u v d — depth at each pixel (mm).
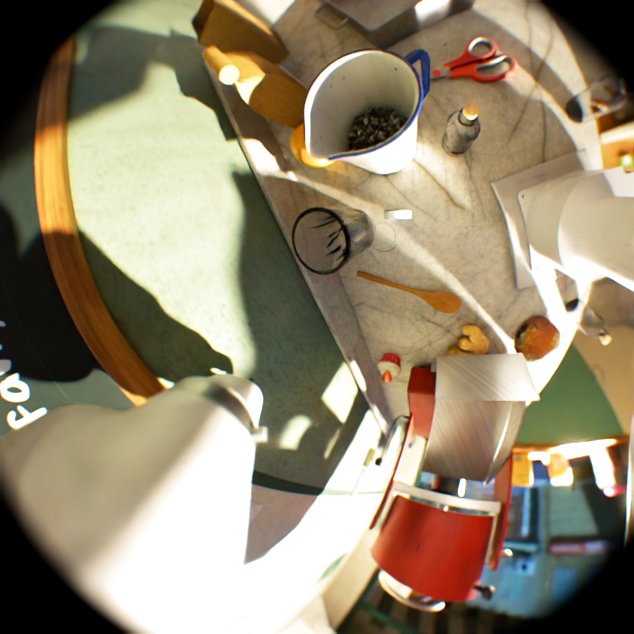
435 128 99
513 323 176
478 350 217
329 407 300
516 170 70
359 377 381
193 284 134
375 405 465
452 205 157
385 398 555
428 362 344
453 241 186
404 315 313
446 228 181
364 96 79
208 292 148
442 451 196
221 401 67
